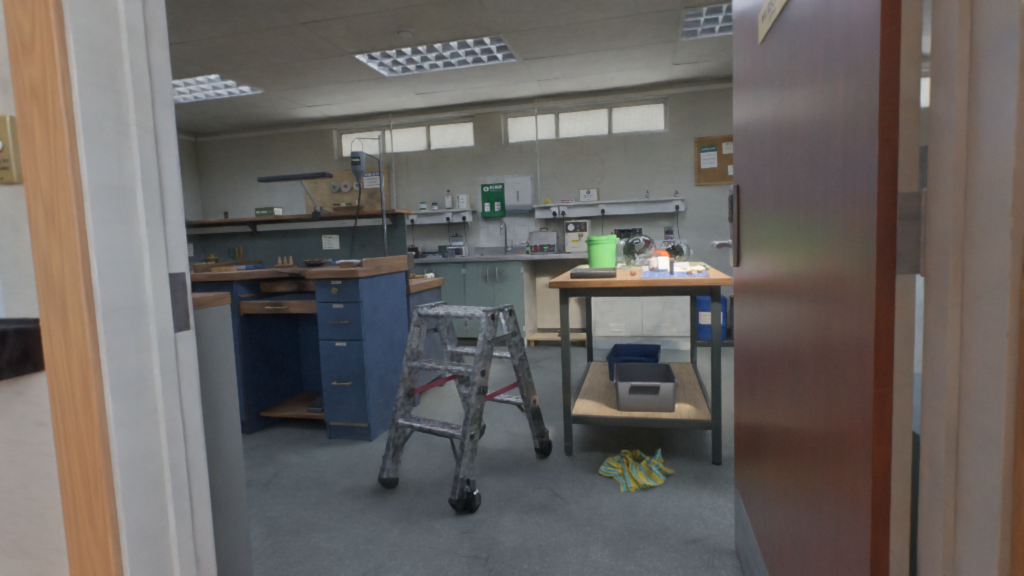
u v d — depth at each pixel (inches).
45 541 32.60
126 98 31.45
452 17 134.54
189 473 35.29
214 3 121.72
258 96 197.35
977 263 21.13
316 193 243.03
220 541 47.28
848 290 29.37
